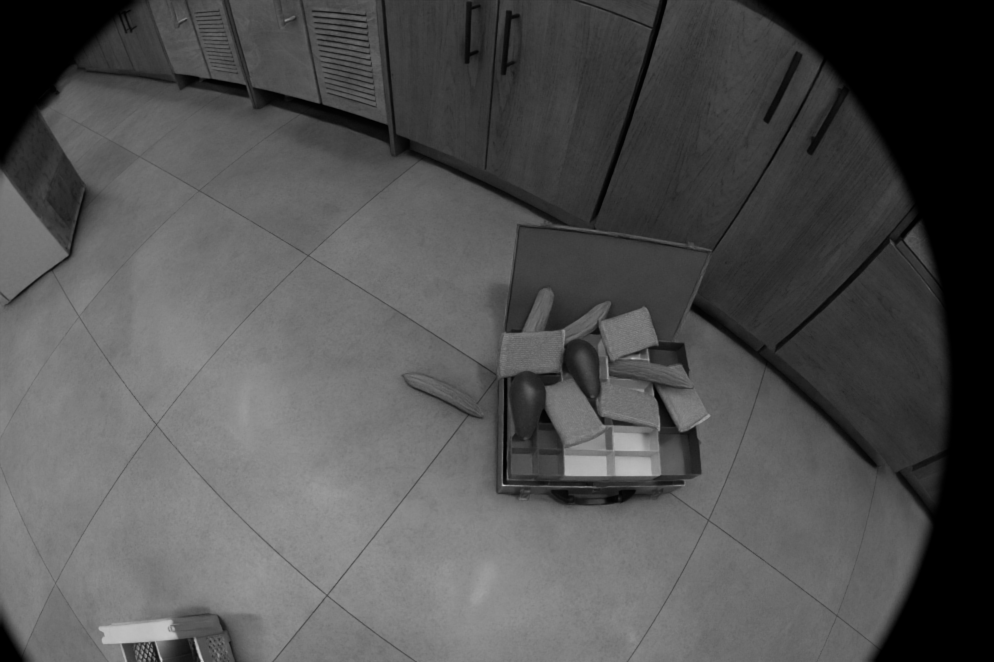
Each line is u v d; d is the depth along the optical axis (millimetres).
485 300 1096
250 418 977
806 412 988
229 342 1052
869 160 416
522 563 866
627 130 818
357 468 939
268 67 1203
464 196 1234
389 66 987
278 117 1434
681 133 690
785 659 734
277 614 815
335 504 909
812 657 722
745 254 806
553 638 804
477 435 968
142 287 1129
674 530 884
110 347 1052
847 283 646
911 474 859
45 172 1000
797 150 530
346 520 897
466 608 831
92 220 1274
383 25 852
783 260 737
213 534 874
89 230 1252
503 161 1069
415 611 828
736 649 764
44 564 798
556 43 683
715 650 769
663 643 787
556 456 816
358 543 879
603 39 615
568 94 781
